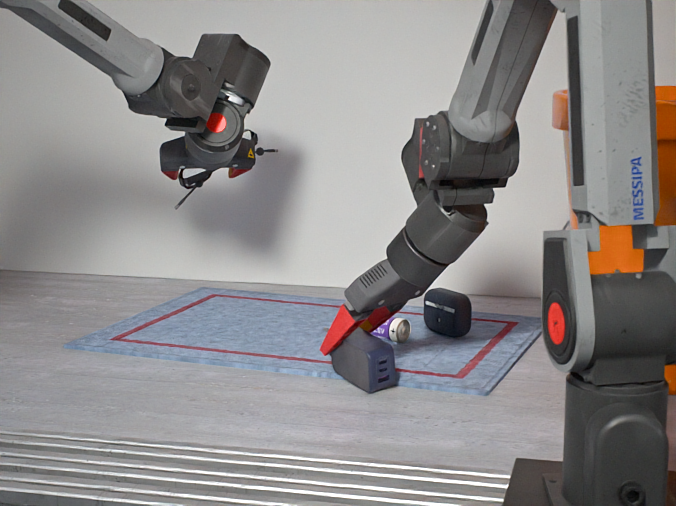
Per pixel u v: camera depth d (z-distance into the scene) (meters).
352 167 1.538
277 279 1.593
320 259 1.573
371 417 1.057
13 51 1.625
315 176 1.553
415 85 1.499
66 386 1.150
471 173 1.004
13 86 1.634
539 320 1.381
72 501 0.809
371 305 1.091
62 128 1.628
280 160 1.561
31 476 0.841
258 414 1.066
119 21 1.579
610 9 0.727
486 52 0.907
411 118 1.508
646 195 0.733
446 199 1.025
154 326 1.359
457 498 0.806
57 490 0.816
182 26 1.559
